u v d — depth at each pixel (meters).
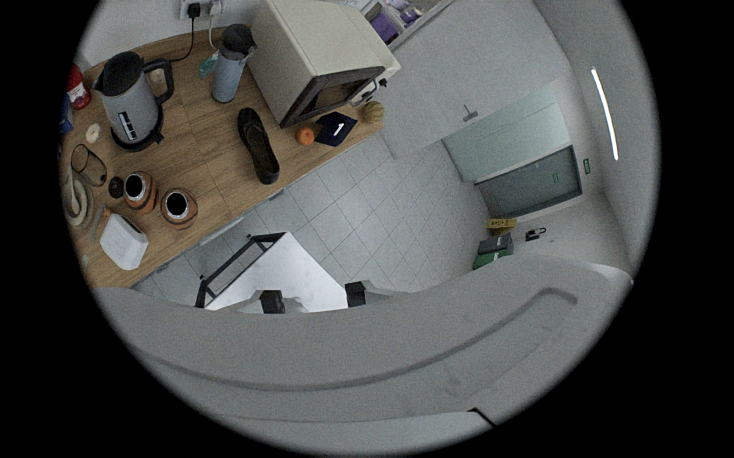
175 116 0.443
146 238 0.287
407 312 0.053
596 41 0.847
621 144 1.026
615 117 1.037
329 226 1.623
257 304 0.079
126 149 0.306
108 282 0.166
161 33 0.379
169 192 0.325
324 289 0.645
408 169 2.530
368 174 2.089
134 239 0.231
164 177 0.382
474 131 2.932
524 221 3.262
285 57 0.502
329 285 0.662
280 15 0.477
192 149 0.457
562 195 2.700
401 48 1.897
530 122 2.322
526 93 1.312
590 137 1.998
